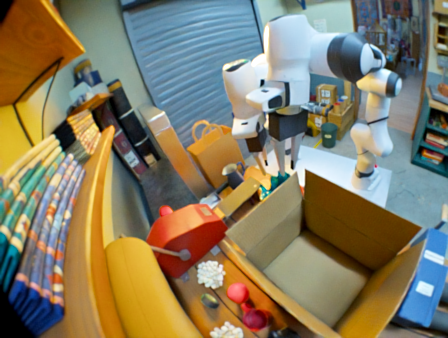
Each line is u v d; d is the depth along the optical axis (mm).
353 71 250
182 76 1454
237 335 352
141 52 1056
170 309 184
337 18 1749
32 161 51
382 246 357
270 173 1212
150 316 144
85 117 272
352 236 442
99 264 68
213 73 1688
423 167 1582
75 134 188
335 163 1156
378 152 696
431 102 1149
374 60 288
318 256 565
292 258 581
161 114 612
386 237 334
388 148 663
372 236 372
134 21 866
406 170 1655
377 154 711
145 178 1203
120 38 858
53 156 100
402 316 215
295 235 627
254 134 407
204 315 425
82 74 649
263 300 468
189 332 158
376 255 396
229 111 2026
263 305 452
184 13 1174
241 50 1834
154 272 250
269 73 298
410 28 5144
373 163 810
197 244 591
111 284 166
